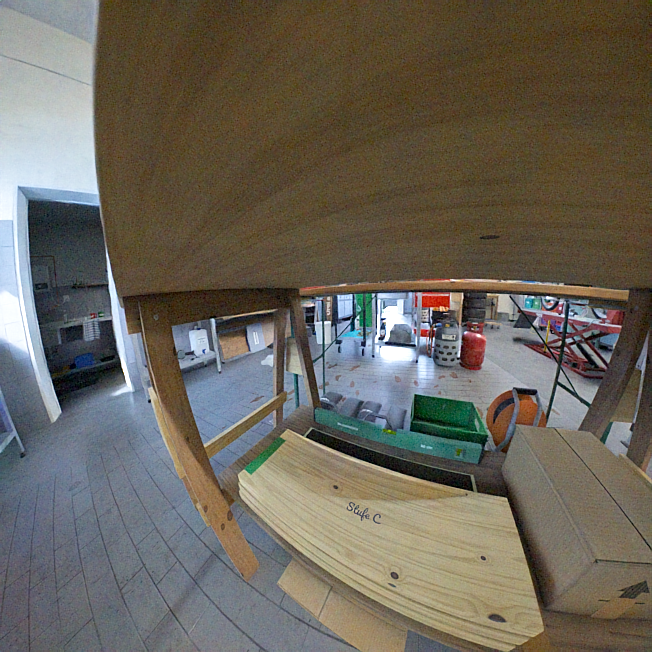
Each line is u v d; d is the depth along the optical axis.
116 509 0.448
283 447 0.436
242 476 0.345
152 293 0.314
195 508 0.545
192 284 0.314
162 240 0.101
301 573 0.392
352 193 0.084
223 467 0.791
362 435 0.562
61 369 1.478
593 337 1.033
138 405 1.276
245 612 0.289
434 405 0.984
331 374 1.910
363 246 0.188
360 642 0.229
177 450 0.311
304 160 0.059
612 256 0.071
